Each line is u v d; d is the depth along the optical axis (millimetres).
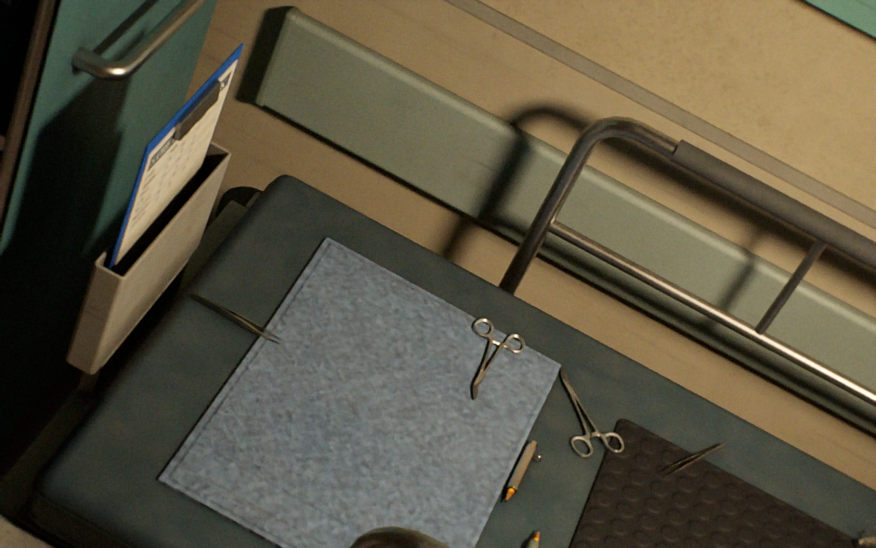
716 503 2081
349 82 2306
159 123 2312
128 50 1992
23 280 2074
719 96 2155
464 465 1983
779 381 2341
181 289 2159
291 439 1922
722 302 2299
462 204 2356
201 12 2219
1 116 1864
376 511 1891
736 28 2094
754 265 2250
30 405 2448
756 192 2086
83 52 1811
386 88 2291
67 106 1880
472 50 2240
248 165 2481
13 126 1810
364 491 1905
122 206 2355
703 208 2254
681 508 2055
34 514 1810
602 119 2117
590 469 2054
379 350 2067
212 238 2242
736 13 2082
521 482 2001
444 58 2261
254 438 1904
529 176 2291
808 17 2053
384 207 2438
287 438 1921
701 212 2259
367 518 1880
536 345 2174
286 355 2009
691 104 2175
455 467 1977
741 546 2045
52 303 2265
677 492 2071
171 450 1858
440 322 2137
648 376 2206
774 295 2263
